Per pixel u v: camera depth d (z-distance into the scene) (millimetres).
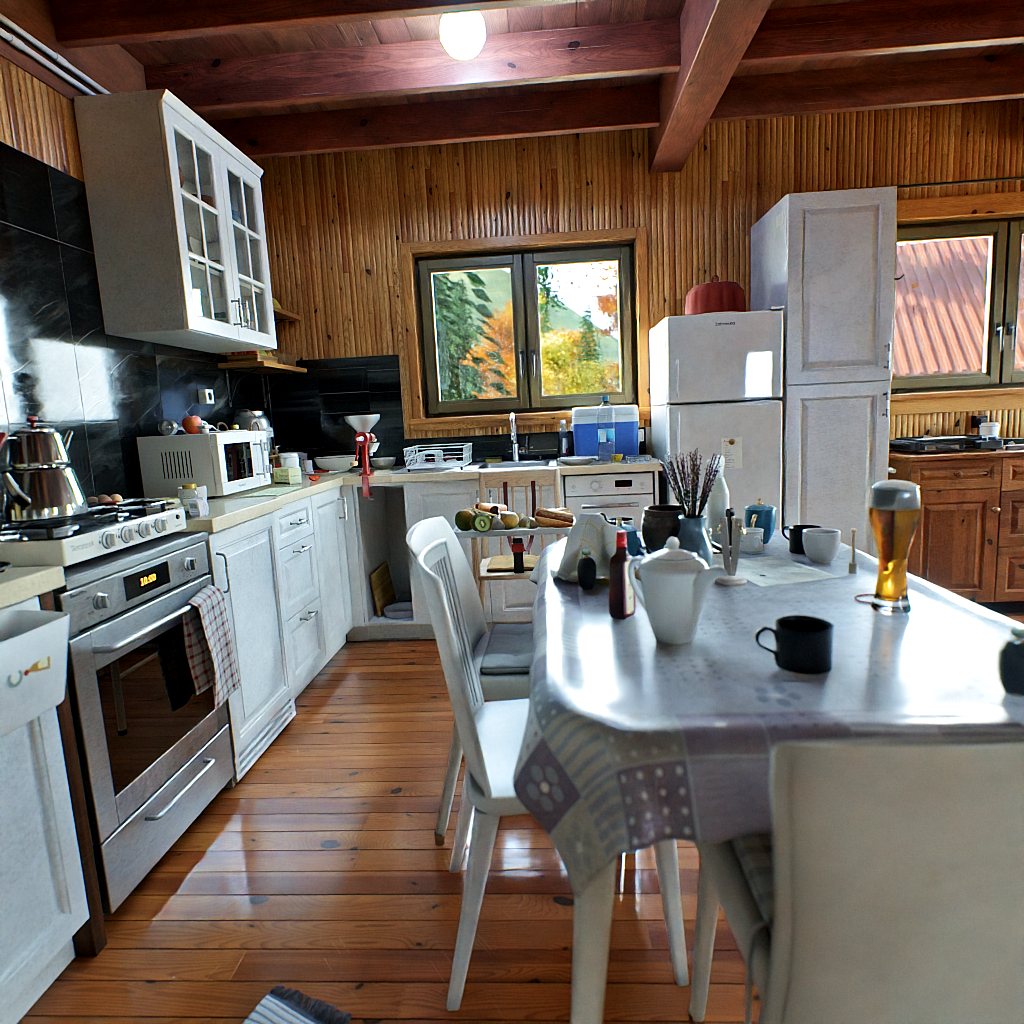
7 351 2023
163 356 2838
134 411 2626
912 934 702
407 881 1679
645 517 1686
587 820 902
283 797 2088
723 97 3155
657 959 1402
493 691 1761
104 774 1524
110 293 2457
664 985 1338
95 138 2377
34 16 2191
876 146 3506
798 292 3089
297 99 2780
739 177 3573
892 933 706
